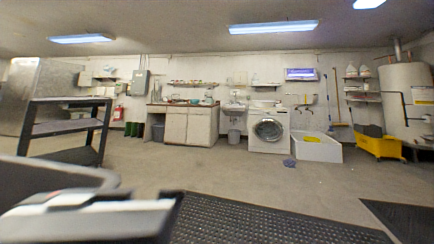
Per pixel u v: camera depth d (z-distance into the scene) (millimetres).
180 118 2341
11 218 84
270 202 1160
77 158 1548
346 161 1872
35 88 2762
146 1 1760
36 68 2768
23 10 2024
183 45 2824
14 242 71
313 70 2631
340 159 1823
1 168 283
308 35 2306
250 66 2880
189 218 997
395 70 2069
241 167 1687
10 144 2276
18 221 82
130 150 2116
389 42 2398
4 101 2759
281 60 2797
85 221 82
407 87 1962
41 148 2141
